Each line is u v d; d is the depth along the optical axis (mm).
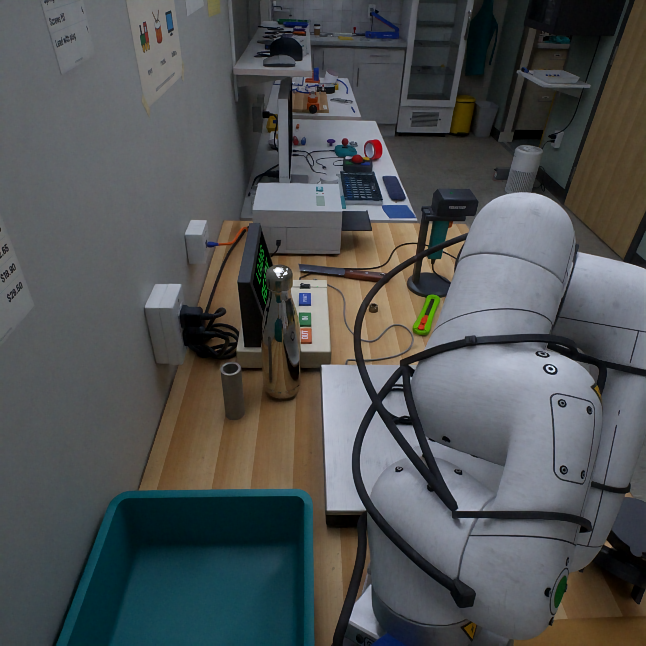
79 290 551
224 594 626
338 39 4904
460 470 332
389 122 5296
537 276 345
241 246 1382
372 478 720
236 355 944
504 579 275
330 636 595
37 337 466
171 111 928
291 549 675
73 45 537
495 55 5486
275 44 1755
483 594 279
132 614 606
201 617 605
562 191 4039
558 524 279
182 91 1012
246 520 653
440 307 1165
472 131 5629
